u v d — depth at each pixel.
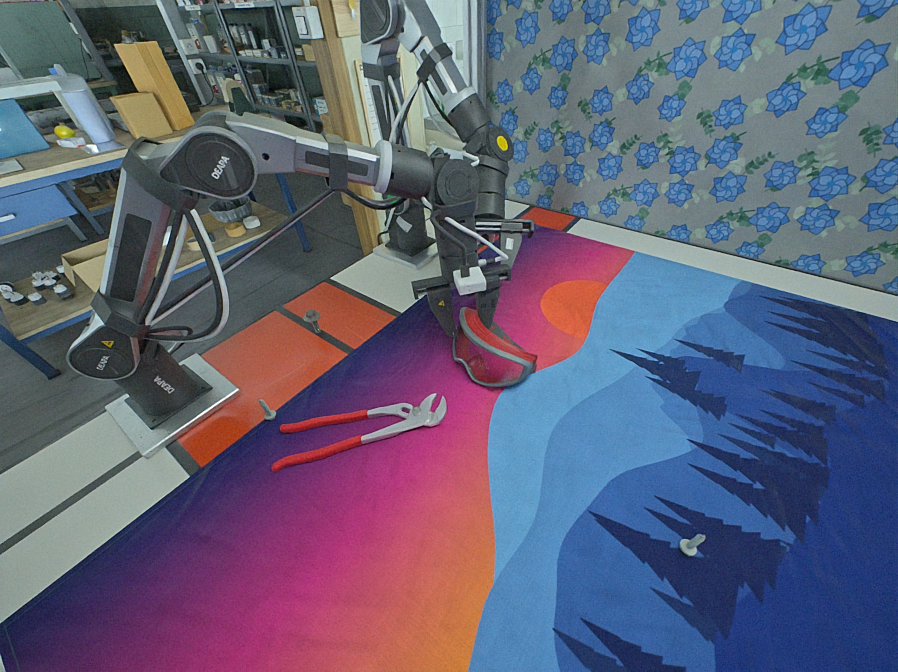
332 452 0.471
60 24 2.914
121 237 0.370
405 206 0.735
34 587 0.381
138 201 0.355
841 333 0.605
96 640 0.346
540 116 0.865
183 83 5.329
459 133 0.599
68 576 0.387
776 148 0.656
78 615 0.361
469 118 0.576
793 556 0.375
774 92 0.618
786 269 0.744
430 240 0.855
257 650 0.336
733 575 0.365
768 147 0.662
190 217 0.353
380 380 0.568
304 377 0.580
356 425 0.510
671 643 0.329
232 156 0.341
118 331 0.411
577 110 0.811
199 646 0.340
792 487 0.425
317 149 0.382
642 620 0.342
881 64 0.538
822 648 0.323
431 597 0.361
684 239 0.834
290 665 0.328
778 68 0.600
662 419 0.498
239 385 0.573
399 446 0.484
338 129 1.418
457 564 0.381
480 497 0.431
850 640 0.326
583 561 0.379
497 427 0.499
